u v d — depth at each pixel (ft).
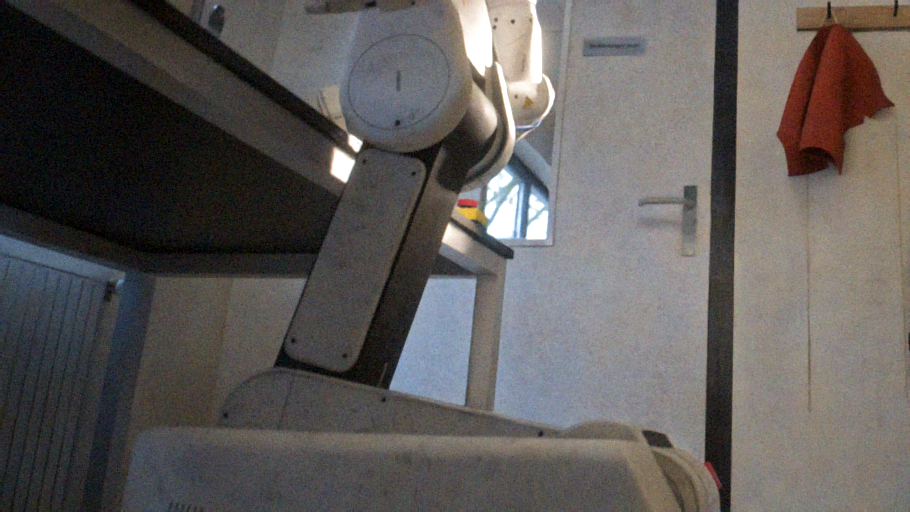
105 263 5.804
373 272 3.487
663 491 2.864
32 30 2.876
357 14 3.659
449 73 3.543
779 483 7.465
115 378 5.864
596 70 8.792
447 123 3.531
